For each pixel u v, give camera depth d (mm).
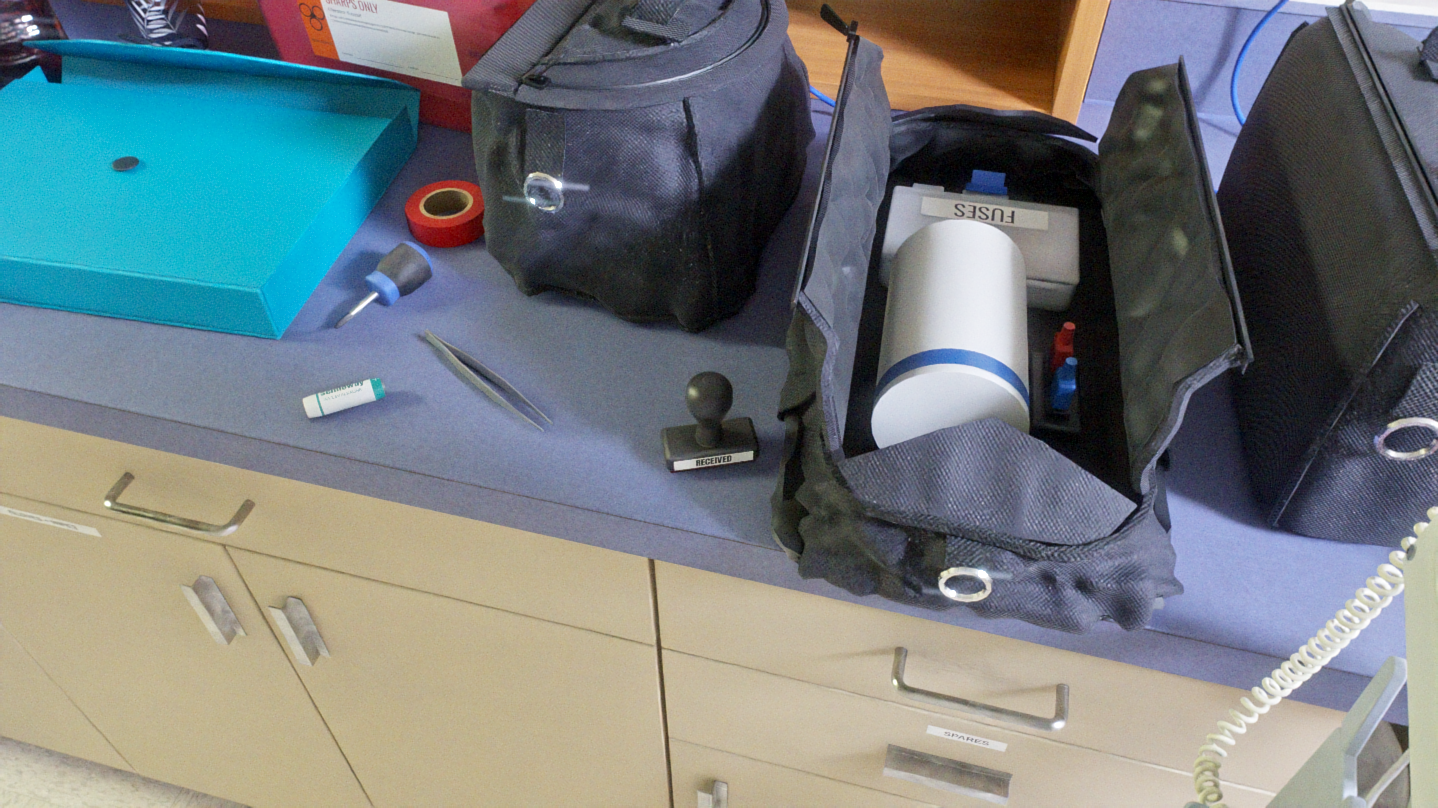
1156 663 587
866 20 1017
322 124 840
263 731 1102
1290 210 623
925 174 835
